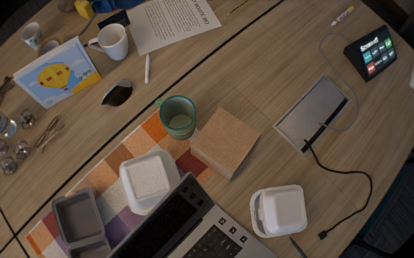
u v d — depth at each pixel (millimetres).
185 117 835
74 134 826
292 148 816
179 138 789
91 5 983
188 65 895
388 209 1463
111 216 750
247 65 896
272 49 915
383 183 781
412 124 841
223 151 726
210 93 866
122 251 543
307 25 951
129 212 755
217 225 740
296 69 894
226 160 719
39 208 755
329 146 818
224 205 769
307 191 779
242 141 738
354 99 865
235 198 774
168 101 744
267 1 982
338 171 789
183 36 927
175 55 906
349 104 860
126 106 853
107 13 967
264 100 860
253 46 918
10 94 871
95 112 848
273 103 857
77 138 822
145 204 709
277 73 888
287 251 728
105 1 939
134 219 750
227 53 908
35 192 769
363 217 751
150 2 977
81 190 732
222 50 912
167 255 710
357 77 890
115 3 977
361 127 836
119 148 811
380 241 1405
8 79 891
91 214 750
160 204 556
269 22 950
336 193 775
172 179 726
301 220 676
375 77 893
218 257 714
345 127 836
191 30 935
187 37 926
